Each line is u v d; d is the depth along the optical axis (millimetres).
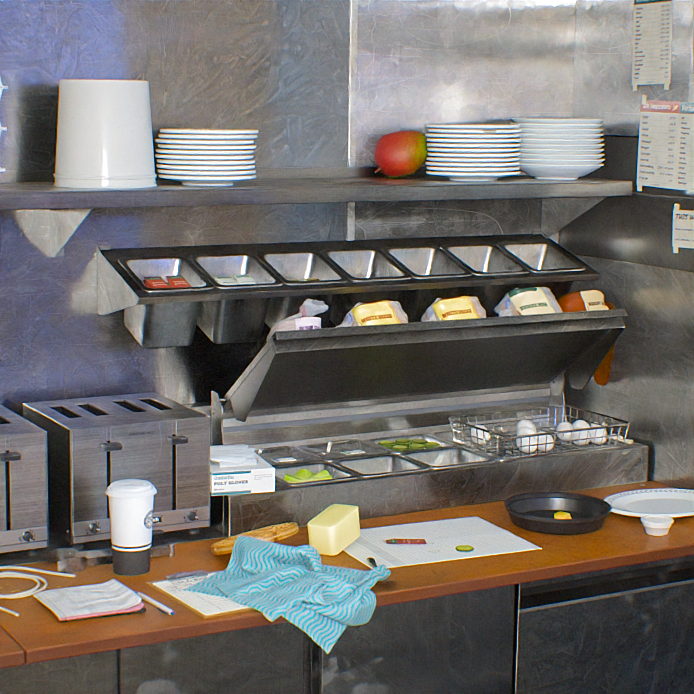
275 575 2929
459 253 3843
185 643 2761
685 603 3320
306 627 2819
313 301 3522
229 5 3535
